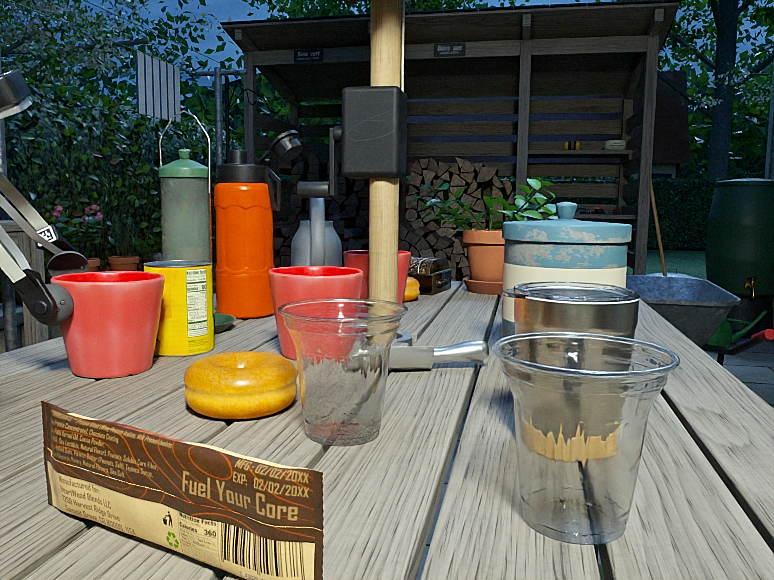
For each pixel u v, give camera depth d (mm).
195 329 720
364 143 783
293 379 528
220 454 288
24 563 303
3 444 450
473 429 494
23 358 699
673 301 2373
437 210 4939
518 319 447
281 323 701
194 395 506
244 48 4538
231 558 286
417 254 4585
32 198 3390
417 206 4989
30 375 631
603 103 5010
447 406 550
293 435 477
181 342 713
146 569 299
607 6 3860
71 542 333
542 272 642
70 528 336
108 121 4198
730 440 474
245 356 559
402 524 345
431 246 4662
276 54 4538
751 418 524
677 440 473
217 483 285
